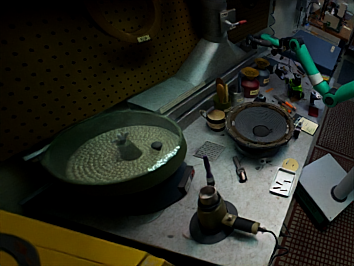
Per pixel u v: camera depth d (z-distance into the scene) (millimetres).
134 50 595
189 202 652
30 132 445
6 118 402
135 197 528
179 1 676
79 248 355
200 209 502
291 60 1645
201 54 789
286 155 933
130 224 561
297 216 1615
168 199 600
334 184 1617
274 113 932
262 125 915
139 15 569
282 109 950
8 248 274
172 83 736
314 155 2145
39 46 405
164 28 662
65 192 556
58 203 538
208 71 810
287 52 1691
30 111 431
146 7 579
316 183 1560
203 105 880
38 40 401
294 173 865
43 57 417
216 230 596
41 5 386
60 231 361
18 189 487
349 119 2890
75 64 473
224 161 798
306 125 1132
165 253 1176
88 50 487
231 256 593
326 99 1088
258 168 831
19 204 501
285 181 825
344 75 3922
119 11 517
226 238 620
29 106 427
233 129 763
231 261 585
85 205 555
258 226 602
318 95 1386
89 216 542
